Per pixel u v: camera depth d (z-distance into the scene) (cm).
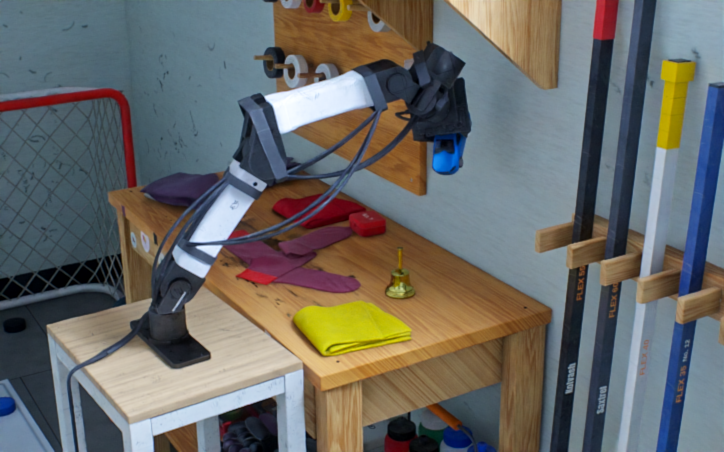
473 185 215.4
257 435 252.2
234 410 274.5
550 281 199.5
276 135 173.5
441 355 189.1
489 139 207.7
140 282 273.2
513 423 205.1
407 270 205.4
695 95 160.2
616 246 173.2
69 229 399.8
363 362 180.8
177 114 358.7
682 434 176.6
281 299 205.1
